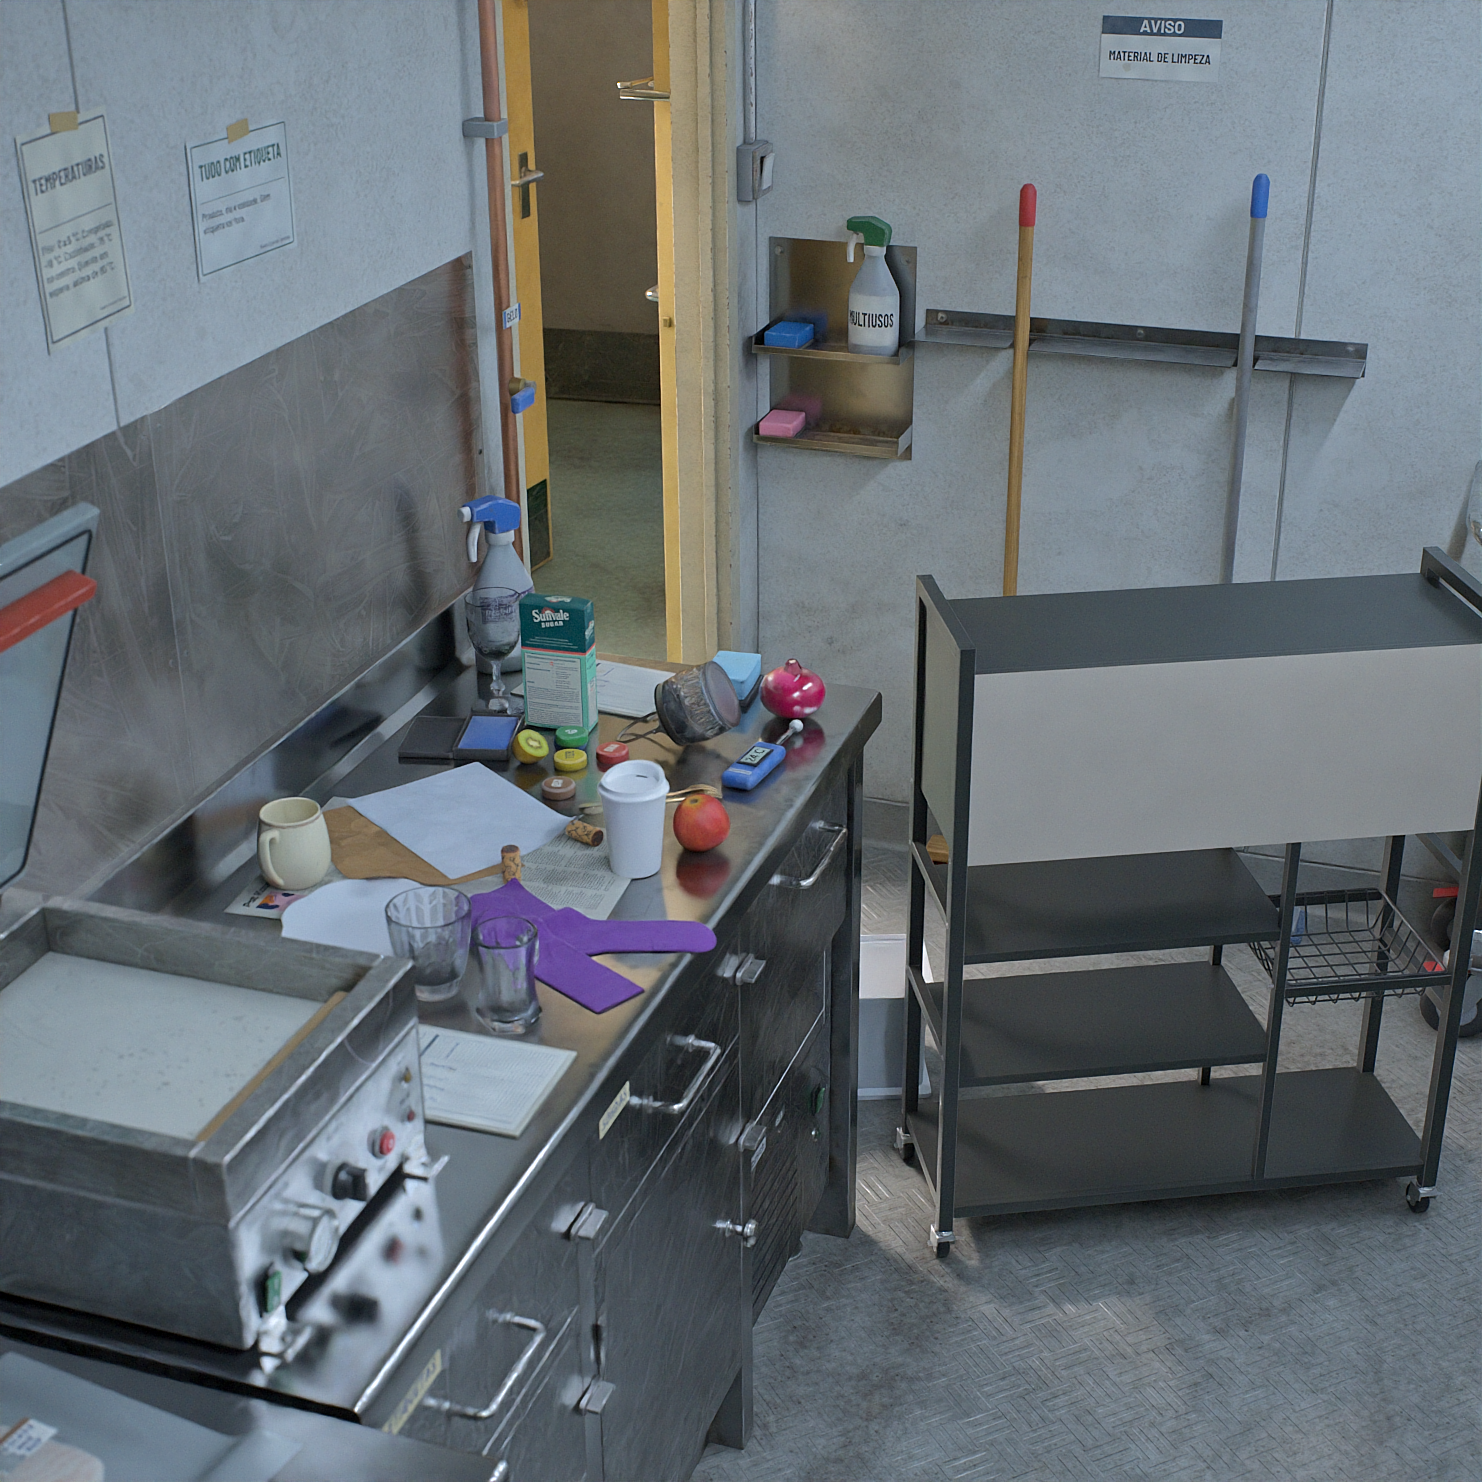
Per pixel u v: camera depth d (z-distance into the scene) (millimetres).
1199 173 3867
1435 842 3360
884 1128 3719
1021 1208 3375
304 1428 1795
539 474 5946
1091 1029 3380
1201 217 3896
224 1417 1807
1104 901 3312
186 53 2371
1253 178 3841
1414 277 3823
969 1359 3209
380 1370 1857
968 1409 3117
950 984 3186
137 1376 1851
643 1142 2473
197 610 2535
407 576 3014
